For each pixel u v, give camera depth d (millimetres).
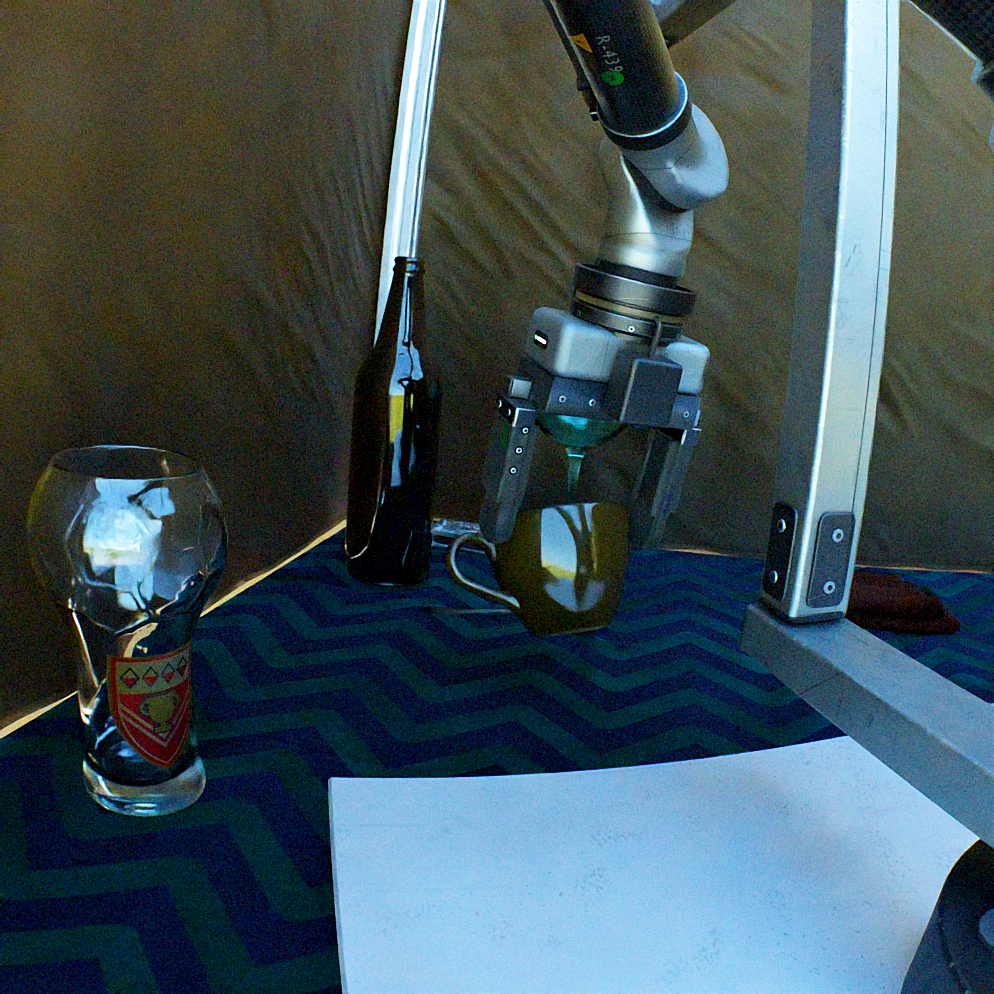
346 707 425
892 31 330
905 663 294
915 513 798
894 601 615
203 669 439
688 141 404
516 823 305
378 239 836
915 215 784
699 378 456
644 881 270
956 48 775
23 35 308
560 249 839
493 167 848
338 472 787
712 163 434
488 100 847
